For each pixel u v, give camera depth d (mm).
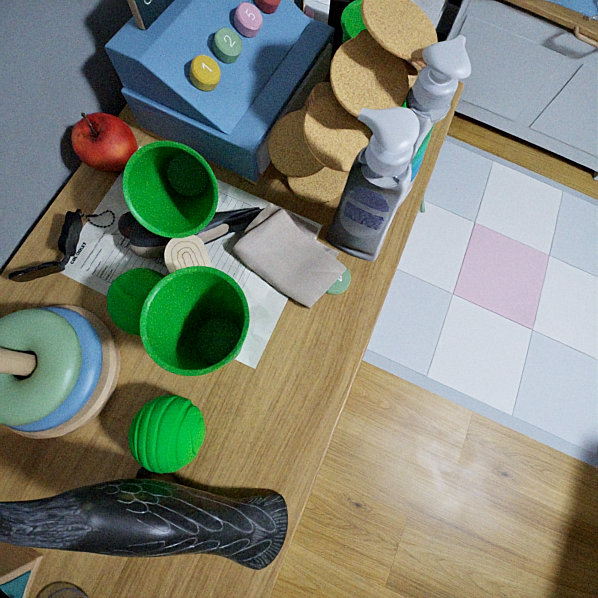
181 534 254
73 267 382
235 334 363
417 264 1227
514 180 1352
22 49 323
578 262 1262
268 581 308
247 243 382
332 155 337
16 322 303
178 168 395
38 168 394
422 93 289
